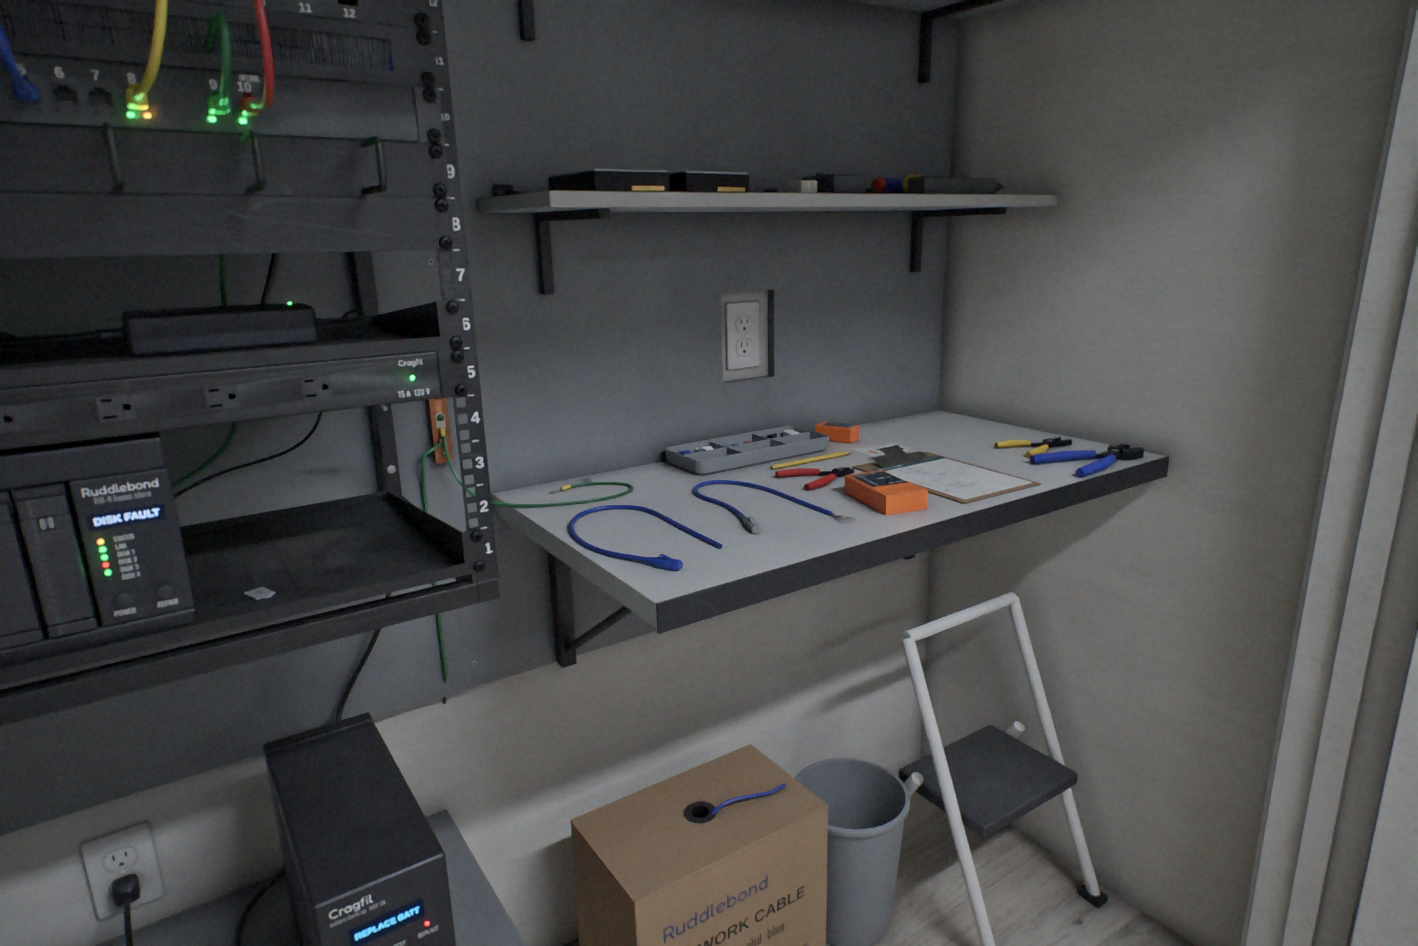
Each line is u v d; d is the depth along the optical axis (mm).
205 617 760
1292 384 1239
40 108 601
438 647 1263
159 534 703
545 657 1369
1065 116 1455
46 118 604
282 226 697
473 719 1342
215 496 1058
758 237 1426
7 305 912
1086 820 1663
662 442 1406
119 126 627
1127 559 1497
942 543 1108
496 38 1127
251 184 679
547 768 1440
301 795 968
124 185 591
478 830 1390
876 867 1465
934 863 1718
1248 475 1309
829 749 1835
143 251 650
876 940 1528
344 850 880
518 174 1181
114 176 581
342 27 691
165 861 1135
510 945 1089
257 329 790
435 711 1303
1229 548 1351
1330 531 1141
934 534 1095
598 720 1477
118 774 1065
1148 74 1332
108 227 635
